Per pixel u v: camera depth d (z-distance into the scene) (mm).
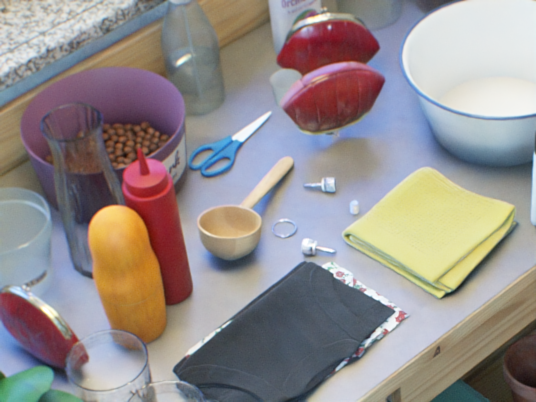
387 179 1833
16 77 1787
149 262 1592
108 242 1548
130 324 1627
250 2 2021
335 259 1741
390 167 1848
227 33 2020
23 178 1860
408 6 2077
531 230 1762
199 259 1750
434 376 1758
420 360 1644
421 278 1705
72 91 1855
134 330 1636
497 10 1908
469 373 2439
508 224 1745
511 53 1936
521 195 1804
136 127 1879
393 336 1655
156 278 1608
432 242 1726
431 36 1888
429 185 1784
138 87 1864
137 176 1584
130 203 1592
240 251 1710
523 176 1827
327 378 1617
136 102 1880
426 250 1716
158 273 1612
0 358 1655
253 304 1666
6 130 1832
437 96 1923
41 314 1580
